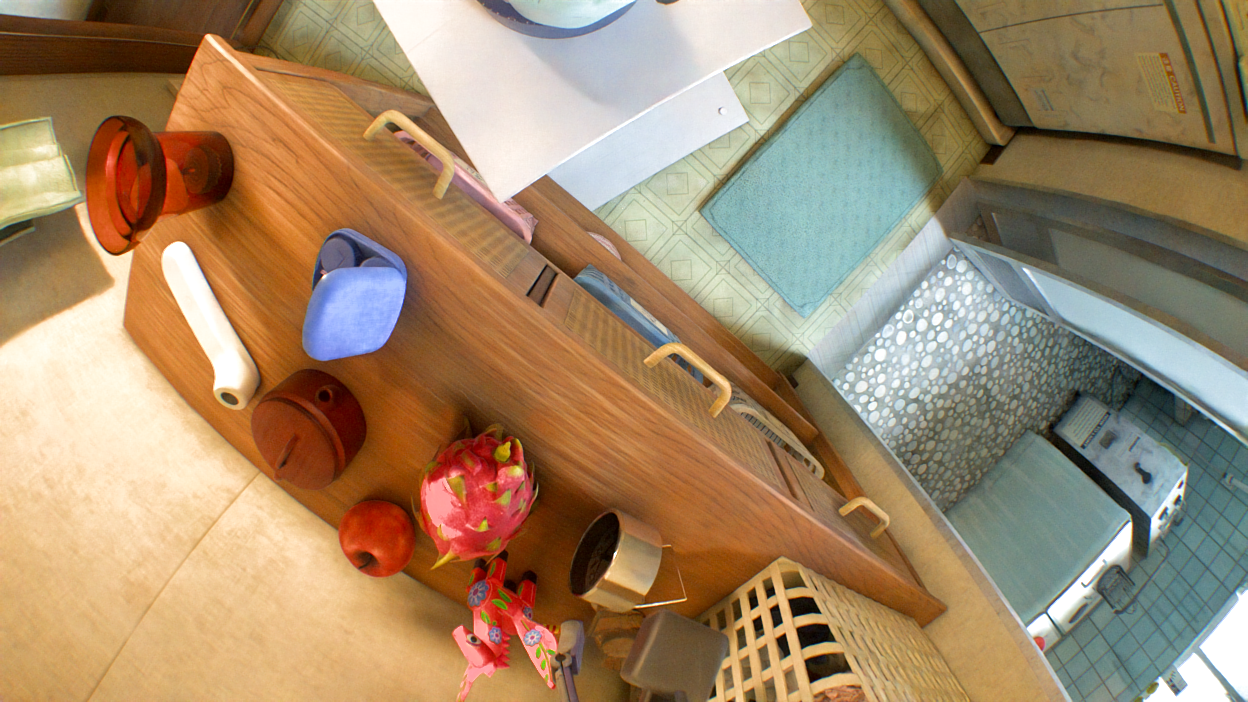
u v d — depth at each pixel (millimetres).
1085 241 706
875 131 998
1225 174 298
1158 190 463
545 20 207
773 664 307
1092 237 667
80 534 147
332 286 223
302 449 281
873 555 434
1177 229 408
